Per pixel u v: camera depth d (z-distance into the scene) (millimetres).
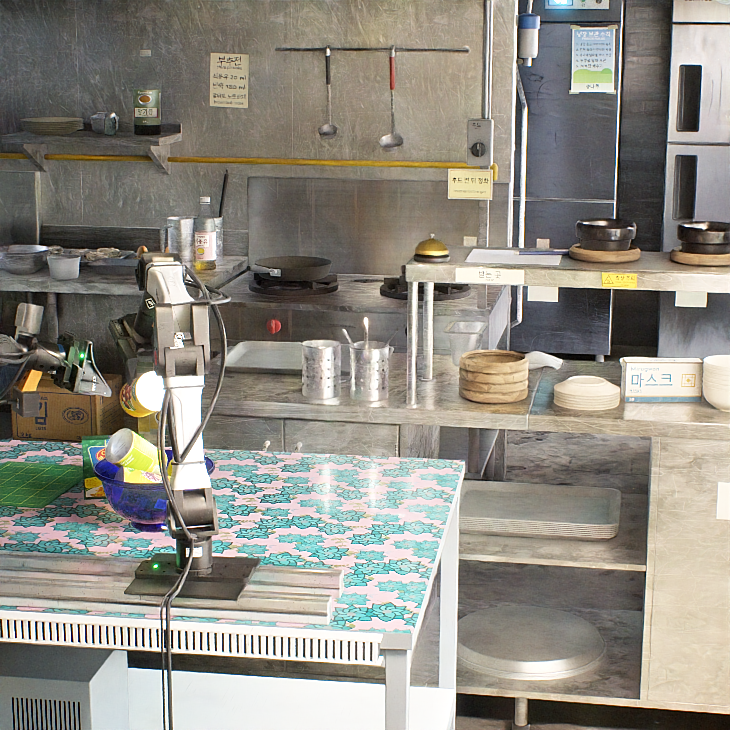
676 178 7464
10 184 6148
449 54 5782
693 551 3724
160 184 6090
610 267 3649
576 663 3979
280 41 5884
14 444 3709
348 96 5883
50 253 5911
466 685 3908
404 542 3039
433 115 5842
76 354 3007
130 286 5447
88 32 6010
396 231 5912
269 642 2602
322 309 5354
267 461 3580
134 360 2981
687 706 3811
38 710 3187
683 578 3743
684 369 3810
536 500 4149
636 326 8537
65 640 2659
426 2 5756
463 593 4913
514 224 7652
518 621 4209
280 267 5765
